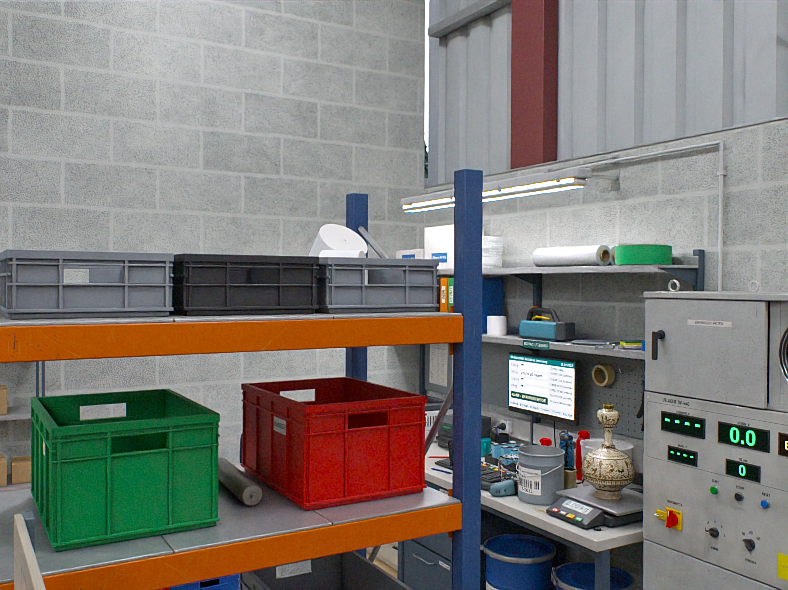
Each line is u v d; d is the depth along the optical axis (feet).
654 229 11.479
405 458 5.526
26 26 12.899
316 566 6.622
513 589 11.052
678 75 11.591
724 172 10.375
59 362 13.228
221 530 4.729
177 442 4.678
